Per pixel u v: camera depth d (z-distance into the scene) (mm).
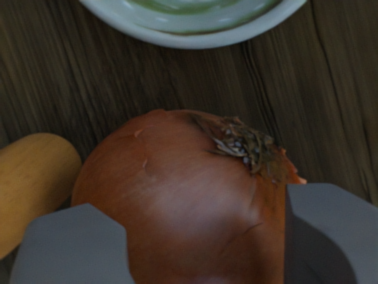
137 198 253
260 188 260
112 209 256
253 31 277
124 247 197
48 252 200
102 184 261
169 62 311
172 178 253
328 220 207
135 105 319
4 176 275
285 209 240
